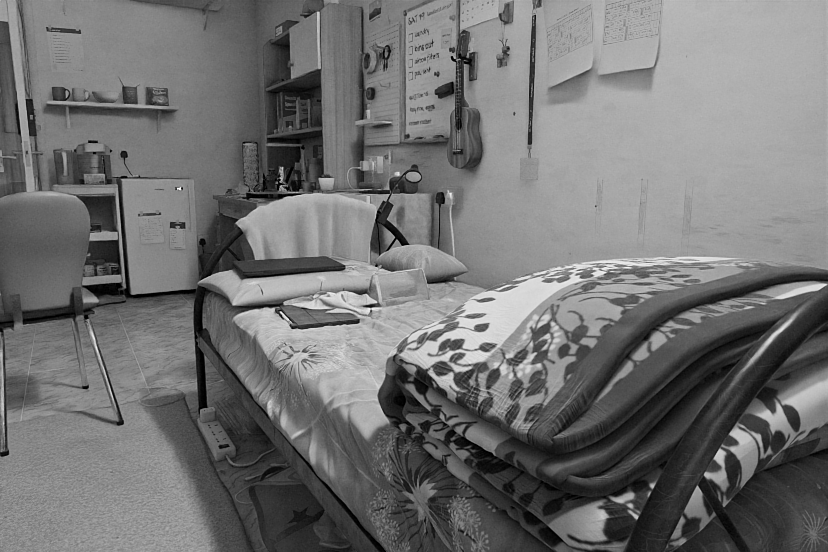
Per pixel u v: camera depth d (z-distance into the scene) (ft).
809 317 2.067
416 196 8.786
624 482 2.120
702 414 1.930
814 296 2.150
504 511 2.501
